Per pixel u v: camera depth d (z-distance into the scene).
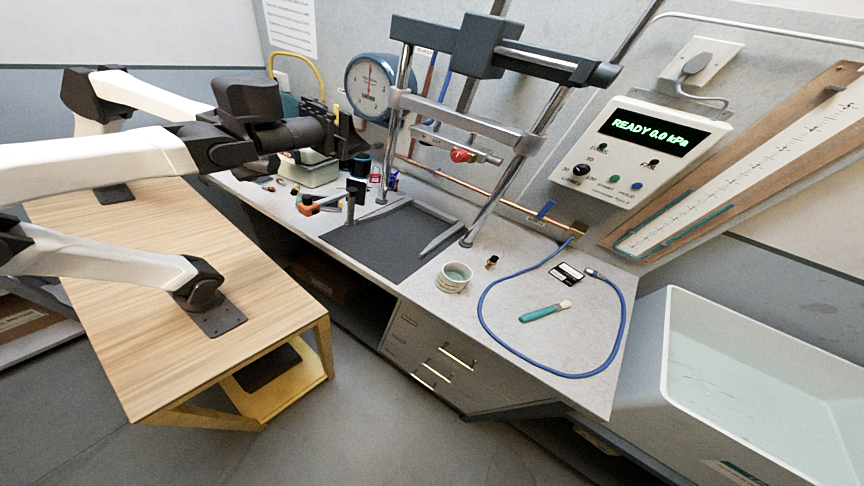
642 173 0.671
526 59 0.465
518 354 0.610
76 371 1.111
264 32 1.171
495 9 0.472
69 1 0.818
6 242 0.266
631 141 0.644
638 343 0.774
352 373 1.283
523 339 0.652
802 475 0.506
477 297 0.729
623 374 0.726
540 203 0.951
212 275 0.484
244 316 0.550
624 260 0.910
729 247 0.780
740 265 0.792
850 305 0.713
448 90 0.887
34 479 0.874
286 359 1.072
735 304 0.863
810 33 0.476
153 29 0.977
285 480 0.969
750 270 0.786
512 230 1.006
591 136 0.682
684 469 0.682
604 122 0.651
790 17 0.477
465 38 0.495
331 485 0.979
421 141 0.717
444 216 0.957
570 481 1.105
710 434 0.563
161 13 0.965
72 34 0.861
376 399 1.216
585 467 1.038
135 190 0.799
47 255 0.298
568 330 0.695
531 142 0.563
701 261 0.841
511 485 1.064
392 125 0.745
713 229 0.724
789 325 0.816
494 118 0.861
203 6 1.029
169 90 1.121
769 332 0.809
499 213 1.073
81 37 0.877
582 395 0.571
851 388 0.780
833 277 0.698
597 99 0.691
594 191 0.758
